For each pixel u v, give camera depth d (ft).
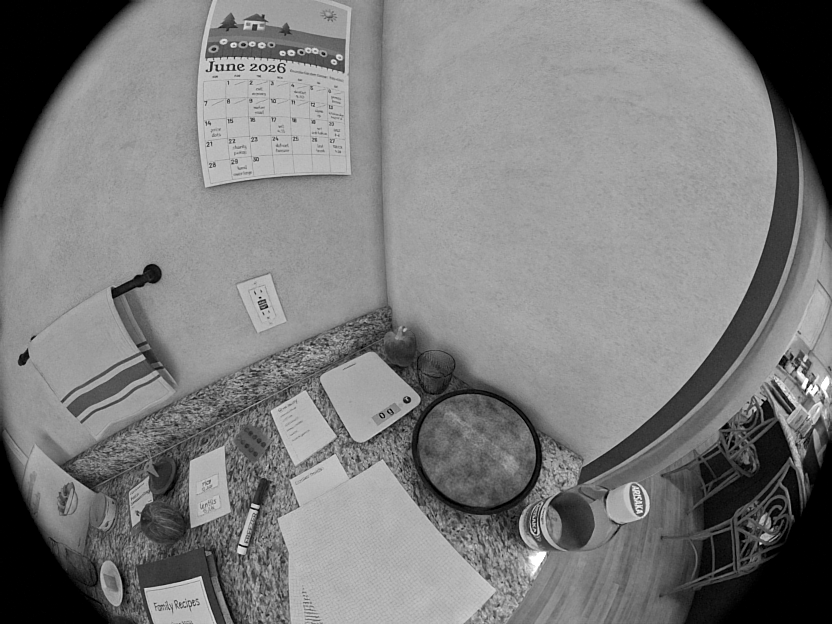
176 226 0.540
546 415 1.018
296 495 0.731
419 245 1.307
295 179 0.901
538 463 0.788
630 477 0.699
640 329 0.519
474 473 0.770
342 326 1.597
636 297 0.504
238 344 1.038
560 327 0.808
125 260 0.370
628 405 0.612
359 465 0.935
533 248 0.774
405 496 0.800
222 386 0.964
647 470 0.602
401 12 0.407
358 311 1.715
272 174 0.773
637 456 0.678
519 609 0.968
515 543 0.554
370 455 0.993
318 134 0.817
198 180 0.528
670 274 0.375
